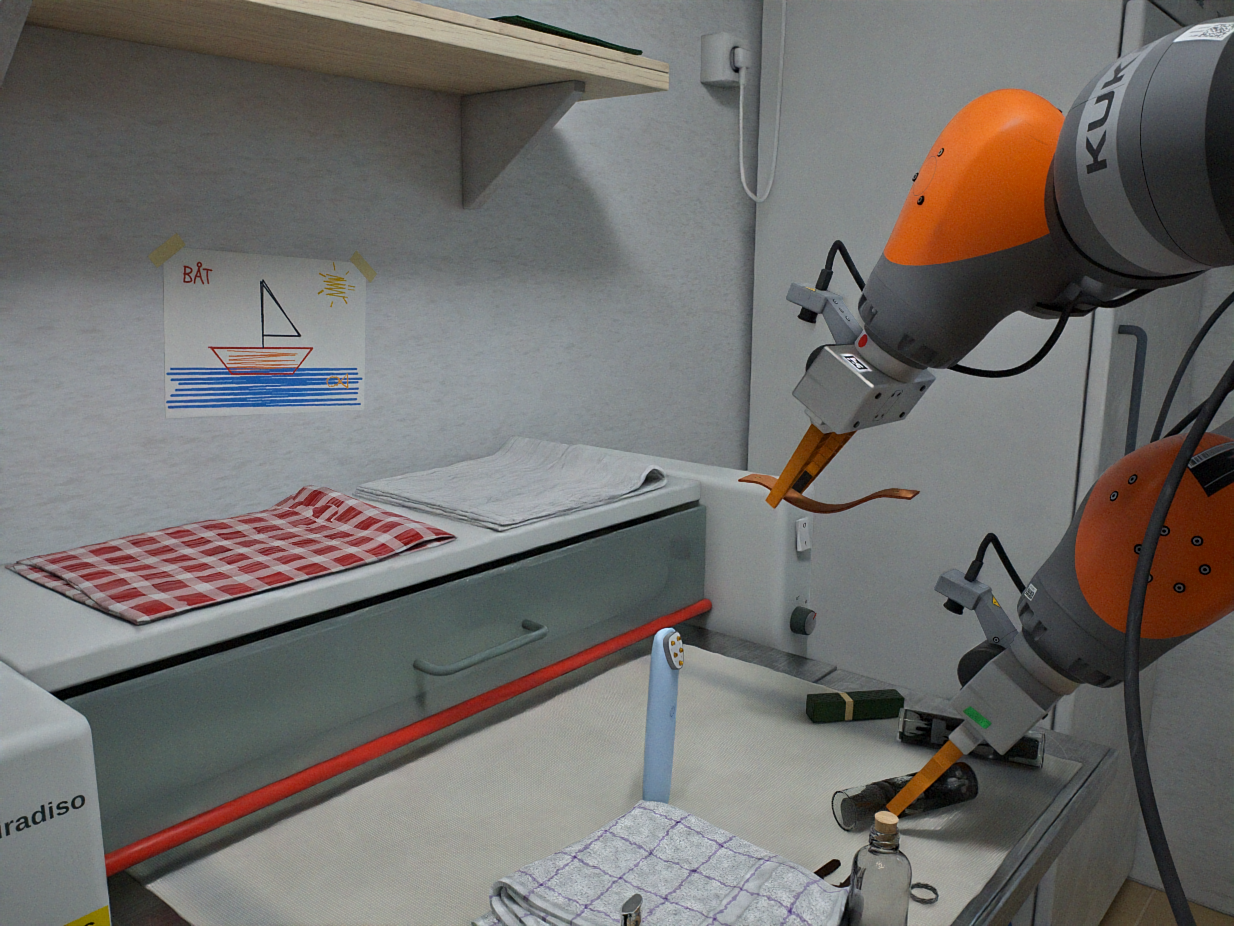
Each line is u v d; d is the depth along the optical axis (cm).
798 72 172.9
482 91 126.6
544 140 143.0
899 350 80.1
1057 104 147.6
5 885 58.0
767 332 184.5
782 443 186.0
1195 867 209.5
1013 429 158.6
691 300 174.7
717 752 97.4
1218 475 68.4
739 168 180.3
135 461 104.8
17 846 58.2
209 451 110.8
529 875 72.1
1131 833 209.0
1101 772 95.0
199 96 104.8
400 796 89.2
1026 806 88.4
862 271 170.9
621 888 71.7
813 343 178.8
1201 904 209.3
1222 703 201.6
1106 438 153.0
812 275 177.0
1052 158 66.1
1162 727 209.5
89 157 97.4
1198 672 203.6
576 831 84.1
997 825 85.5
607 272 157.0
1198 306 190.1
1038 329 154.0
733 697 109.7
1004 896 76.3
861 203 169.2
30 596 82.8
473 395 139.2
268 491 117.0
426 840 82.5
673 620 123.0
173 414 107.1
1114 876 201.6
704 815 86.5
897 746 99.0
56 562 89.0
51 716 60.2
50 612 79.2
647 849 76.2
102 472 102.4
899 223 79.0
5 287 93.4
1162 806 211.9
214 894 75.3
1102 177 57.4
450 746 98.3
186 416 108.2
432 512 109.8
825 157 172.1
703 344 179.1
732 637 127.7
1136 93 54.9
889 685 113.7
